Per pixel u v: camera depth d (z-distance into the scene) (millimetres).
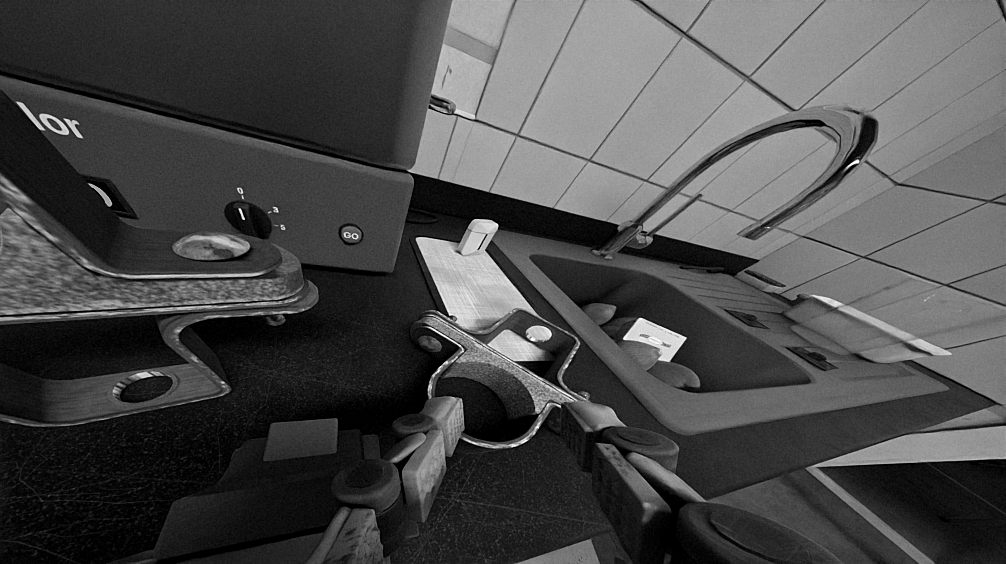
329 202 173
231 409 126
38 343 125
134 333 142
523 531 119
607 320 551
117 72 110
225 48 108
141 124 125
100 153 133
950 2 310
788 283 699
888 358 450
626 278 532
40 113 117
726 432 211
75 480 94
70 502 90
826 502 1313
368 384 157
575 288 534
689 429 196
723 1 282
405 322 209
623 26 288
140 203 156
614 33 292
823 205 587
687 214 551
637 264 547
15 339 124
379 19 107
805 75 355
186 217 168
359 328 190
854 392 336
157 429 112
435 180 405
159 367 132
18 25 96
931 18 320
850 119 260
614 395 209
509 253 386
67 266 54
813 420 261
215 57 110
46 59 104
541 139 378
